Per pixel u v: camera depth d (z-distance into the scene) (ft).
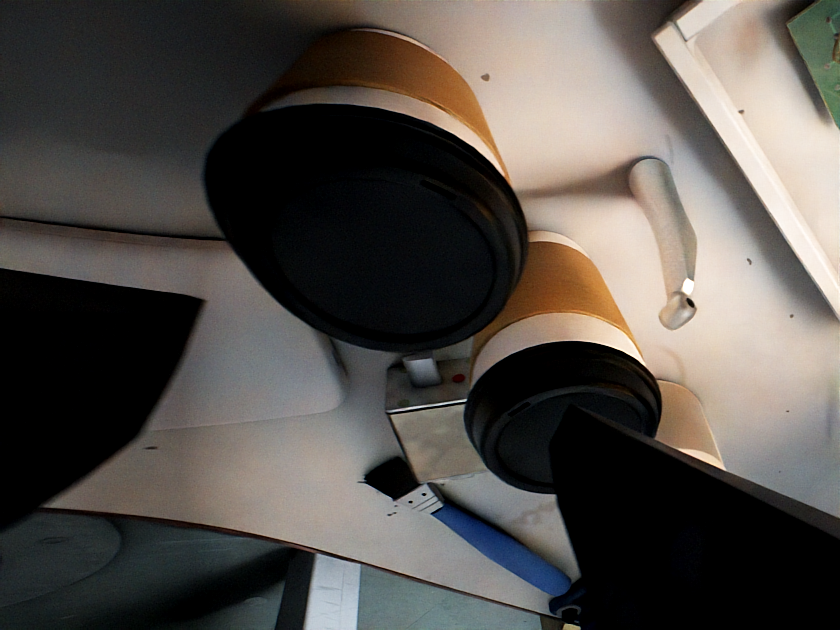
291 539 1.141
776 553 0.274
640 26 0.777
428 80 0.589
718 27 0.797
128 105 0.700
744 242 1.047
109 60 0.681
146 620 4.726
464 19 0.710
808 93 0.898
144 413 0.263
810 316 1.209
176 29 0.672
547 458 0.753
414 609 5.667
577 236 0.940
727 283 1.091
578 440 0.387
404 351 0.590
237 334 0.826
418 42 0.697
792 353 1.261
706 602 0.296
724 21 0.794
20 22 0.668
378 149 0.469
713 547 0.298
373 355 0.952
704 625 0.294
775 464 1.495
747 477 1.492
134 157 0.724
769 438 1.420
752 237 1.045
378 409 1.020
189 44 0.678
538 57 0.761
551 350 0.687
